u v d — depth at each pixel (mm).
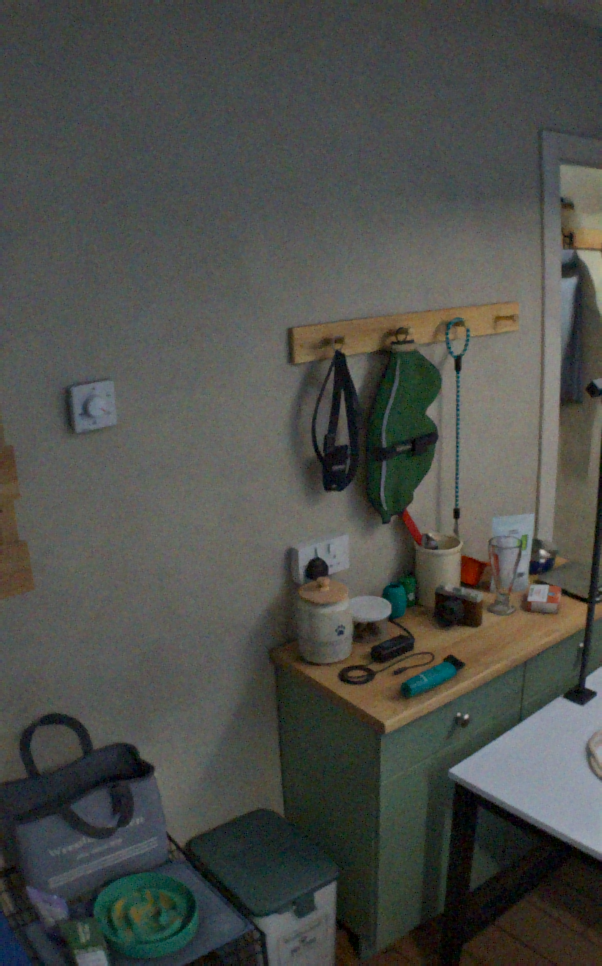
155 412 1669
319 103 1721
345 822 1892
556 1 1966
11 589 1495
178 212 1593
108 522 1660
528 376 2338
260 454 1846
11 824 1472
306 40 1660
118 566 1696
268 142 1672
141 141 1507
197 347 1691
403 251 1958
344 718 1796
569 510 3620
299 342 1818
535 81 2108
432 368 2005
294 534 1954
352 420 1893
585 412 3437
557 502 3668
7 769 1632
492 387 2254
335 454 1897
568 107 2212
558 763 1635
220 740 1962
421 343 2036
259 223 1708
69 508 1602
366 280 1911
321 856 1861
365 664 1890
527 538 2176
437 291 2053
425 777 1832
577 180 3177
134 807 1607
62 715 1667
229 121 1606
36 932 1468
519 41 2039
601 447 1680
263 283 1749
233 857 1863
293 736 1998
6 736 1617
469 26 1922
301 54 1662
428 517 2214
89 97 1421
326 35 1686
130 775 1730
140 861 1644
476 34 1942
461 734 1873
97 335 1555
